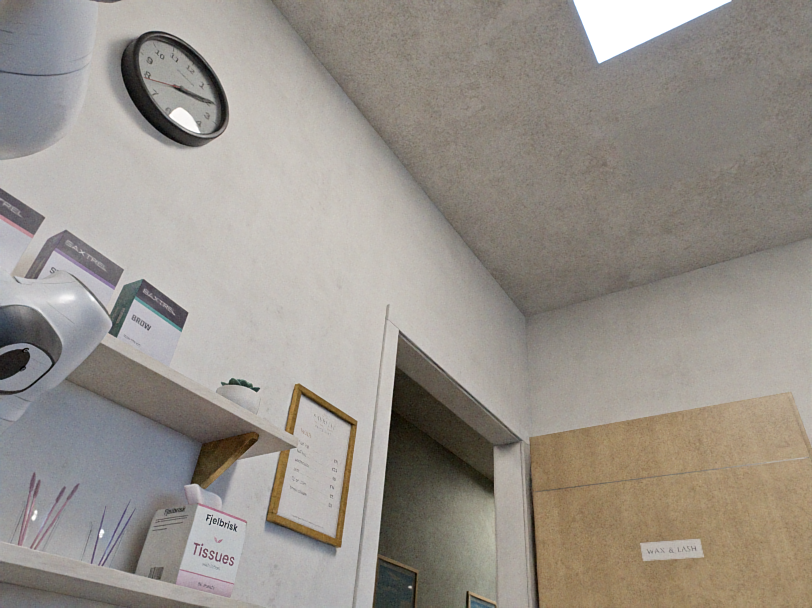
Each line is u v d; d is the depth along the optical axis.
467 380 2.236
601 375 2.685
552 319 3.012
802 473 1.893
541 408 2.765
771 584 1.782
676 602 1.893
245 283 1.366
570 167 2.271
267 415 1.307
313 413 1.431
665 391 2.478
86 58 0.340
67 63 0.325
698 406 2.369
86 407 0.963
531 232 2.583
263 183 1.528
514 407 2.616
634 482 2.169
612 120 2.085
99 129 1.138
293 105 1.756
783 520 1.853
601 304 2.895
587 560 2.112
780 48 1.830
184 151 1.317
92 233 1.062
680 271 2.729
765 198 2.333
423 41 1.891
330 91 1.978
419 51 1.920
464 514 4.626
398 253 2.072
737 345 2.415
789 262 2.483
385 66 1.973
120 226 1.117
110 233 1.094
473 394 2.247
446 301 2.308
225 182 1.404
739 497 1.954
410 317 2.014
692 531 1.977
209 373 1.201
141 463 1.018
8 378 0.471
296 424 1.369
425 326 2.092
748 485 1.959
